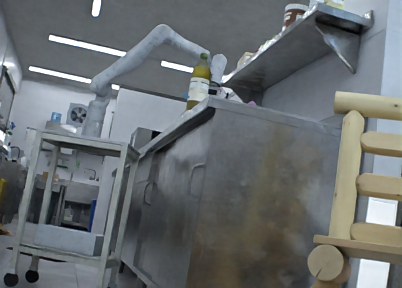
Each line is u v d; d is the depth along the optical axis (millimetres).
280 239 1740
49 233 2468
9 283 2393
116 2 6196
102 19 6825
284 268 1732
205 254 1671
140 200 3075
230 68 7973
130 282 3548
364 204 1792
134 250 2904
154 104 6907
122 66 2593
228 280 1680
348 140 1466
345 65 2148
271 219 1740
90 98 10911
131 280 3677
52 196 10488
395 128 1832
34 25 7465
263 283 1708
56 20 7124
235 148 1738
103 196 6605
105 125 10925
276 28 6163
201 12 6088
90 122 2606
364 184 1413
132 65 2594
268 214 1740
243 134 1750
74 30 7424
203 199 1691
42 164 10512
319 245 1072
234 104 1755
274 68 2672
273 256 1727
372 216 1768
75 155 10700
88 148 2755
